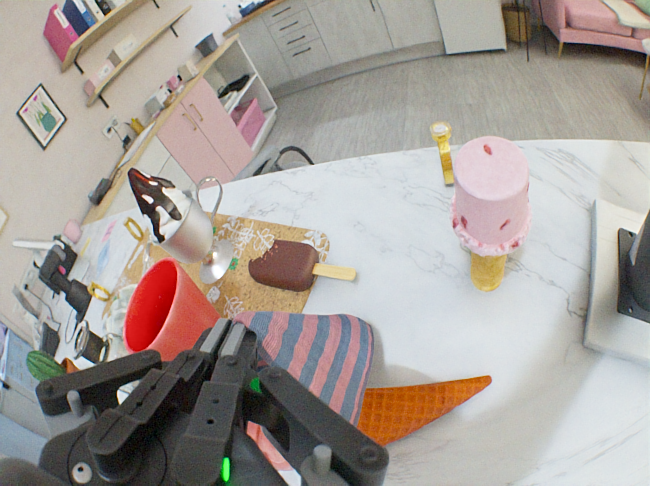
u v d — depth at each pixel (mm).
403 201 324
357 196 361
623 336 123
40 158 1111
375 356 246
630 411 96
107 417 54
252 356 125
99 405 74
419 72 2108
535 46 1670
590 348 147
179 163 1708
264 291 343
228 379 95
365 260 306
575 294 178
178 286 265
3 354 1729
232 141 2134
